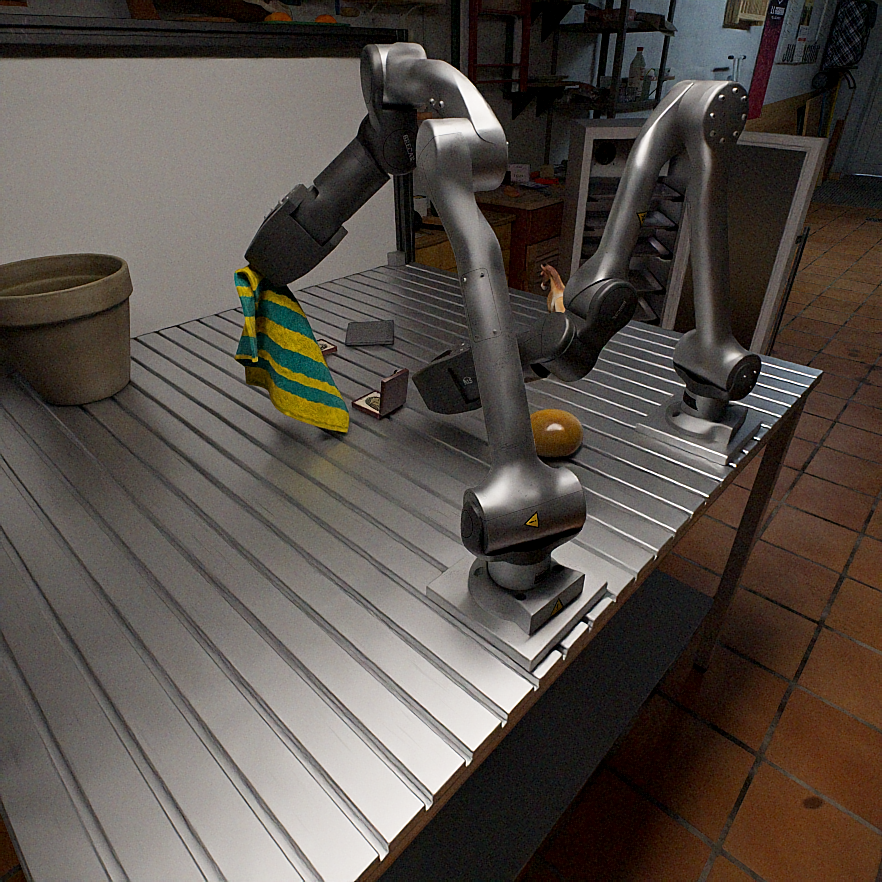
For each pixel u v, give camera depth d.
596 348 0.729
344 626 0.620
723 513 2.127
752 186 2.057
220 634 0.613
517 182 3.117
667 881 1.173
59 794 0.479
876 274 4.473
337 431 0.952
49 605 0.665
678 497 0.797
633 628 1.415
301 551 0.726
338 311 1.420
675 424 0.909
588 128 2.190
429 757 0.501
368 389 1.075
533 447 0.575
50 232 1.115
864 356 3.239
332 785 0.491
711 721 1.456
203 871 0.443
